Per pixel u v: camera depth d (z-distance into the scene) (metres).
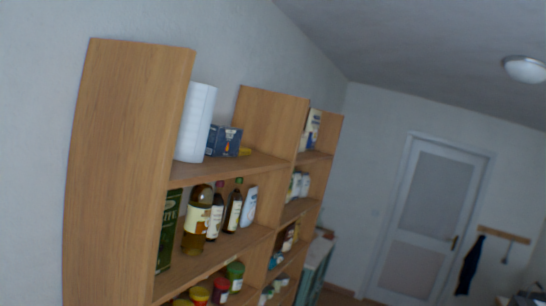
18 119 0.622
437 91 2.788
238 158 1.187
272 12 1.619
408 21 1.356
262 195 1.488
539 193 2.973
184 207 1.379
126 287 0.706
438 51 1.646
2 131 0.589
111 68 0.701
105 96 0.710
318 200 2.232
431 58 1.823
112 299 0.730
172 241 0.888
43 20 0.609
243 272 1.411
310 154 1.924
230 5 1.276
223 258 1.072
